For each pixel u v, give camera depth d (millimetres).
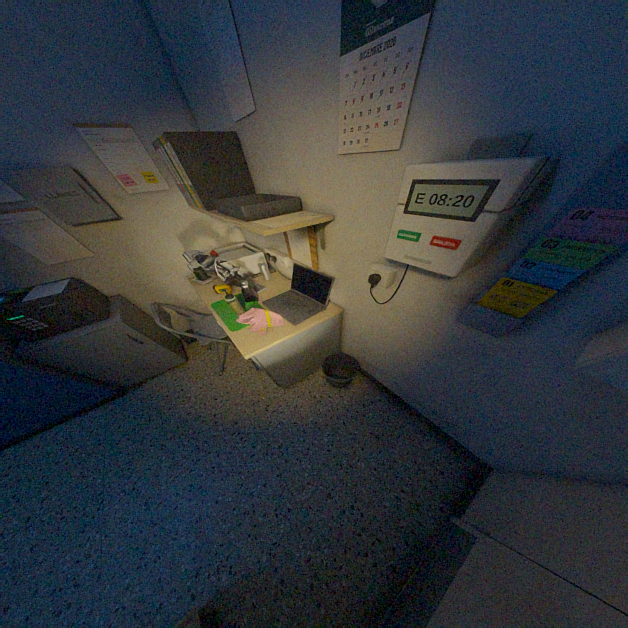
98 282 1249
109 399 1404
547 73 252
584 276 322
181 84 907
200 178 832
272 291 1246
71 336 1014
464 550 672
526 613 436
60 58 734
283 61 494
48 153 850
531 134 288
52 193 875
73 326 1051
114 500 975
